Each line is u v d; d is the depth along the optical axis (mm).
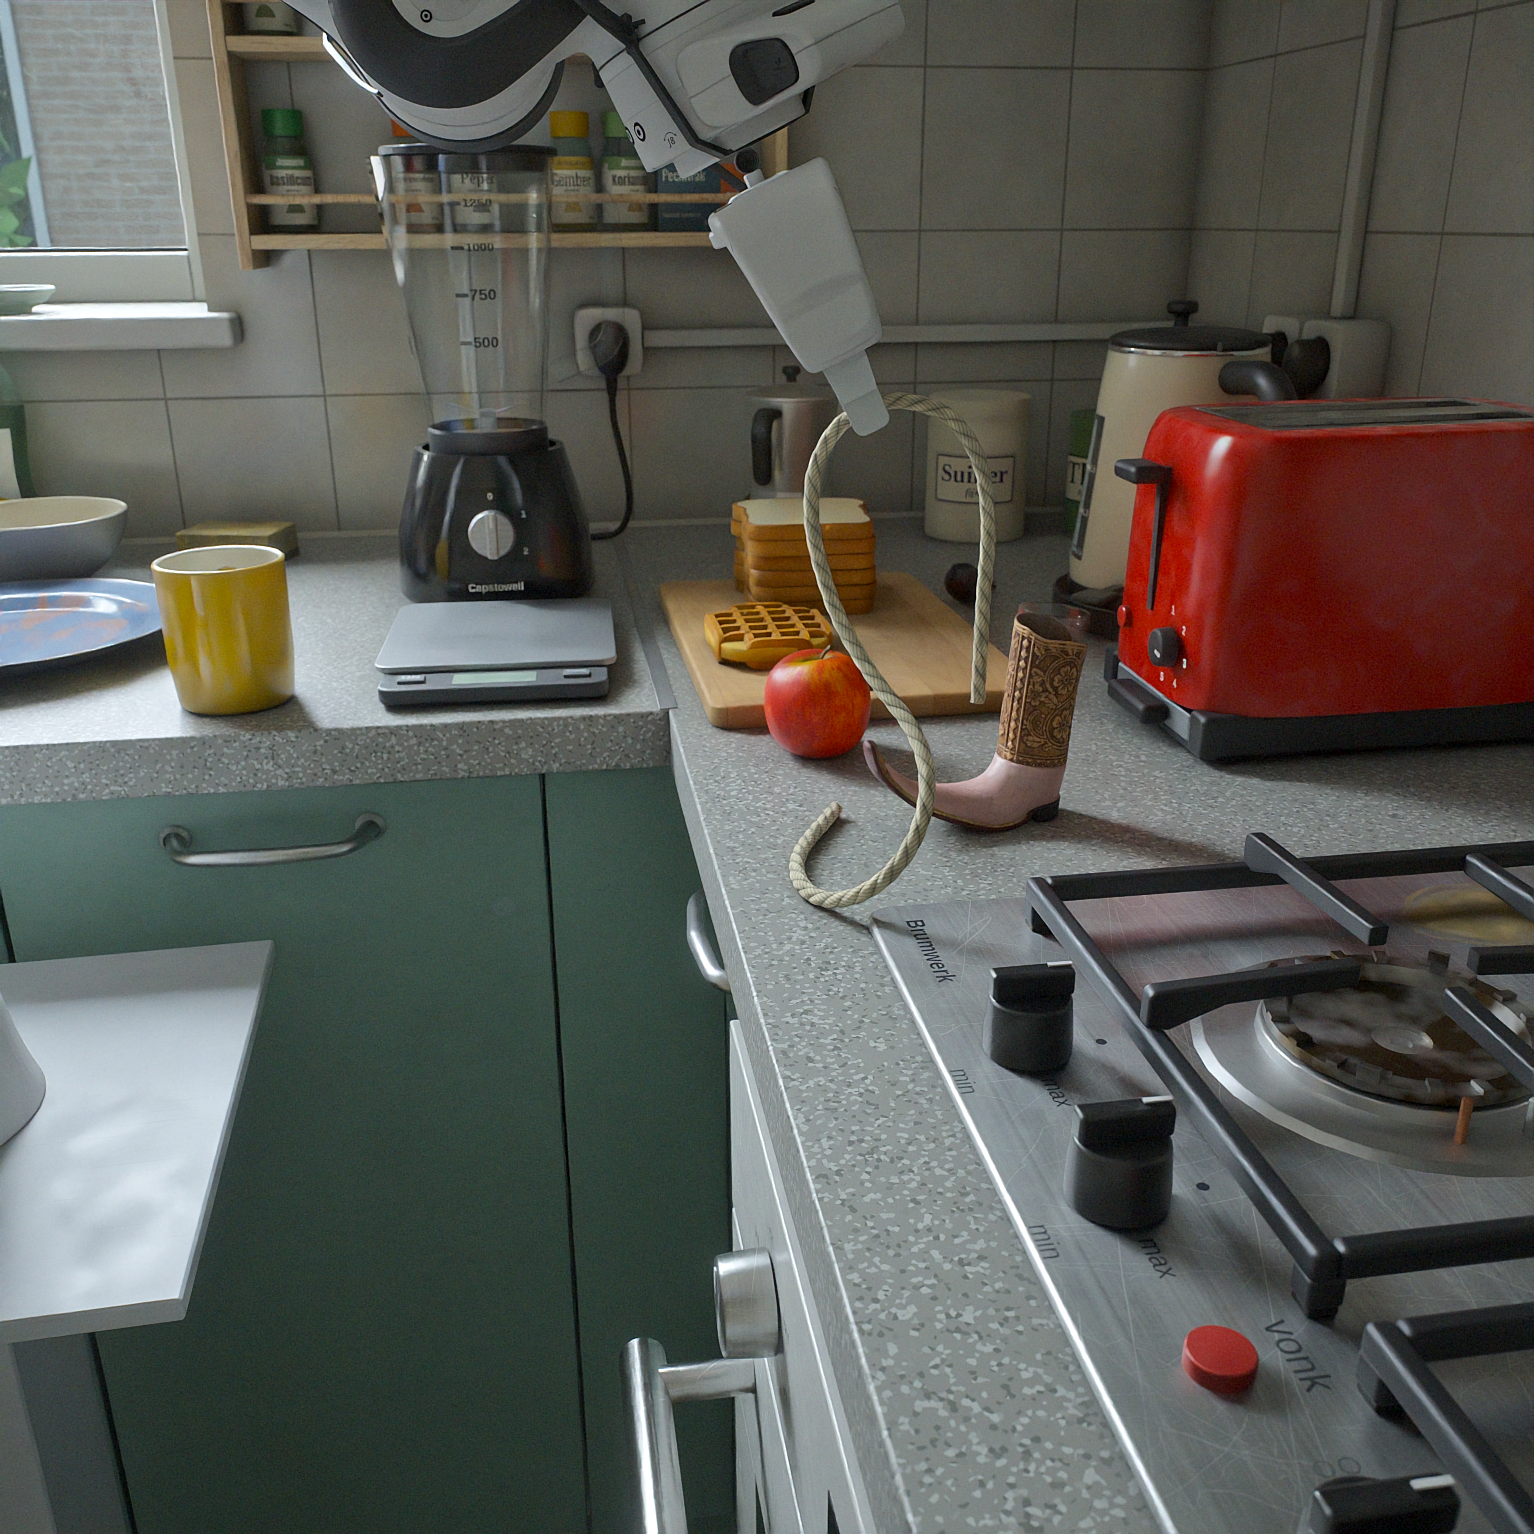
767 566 1094
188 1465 1153
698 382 1477
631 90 615
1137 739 894
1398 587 820
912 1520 360
